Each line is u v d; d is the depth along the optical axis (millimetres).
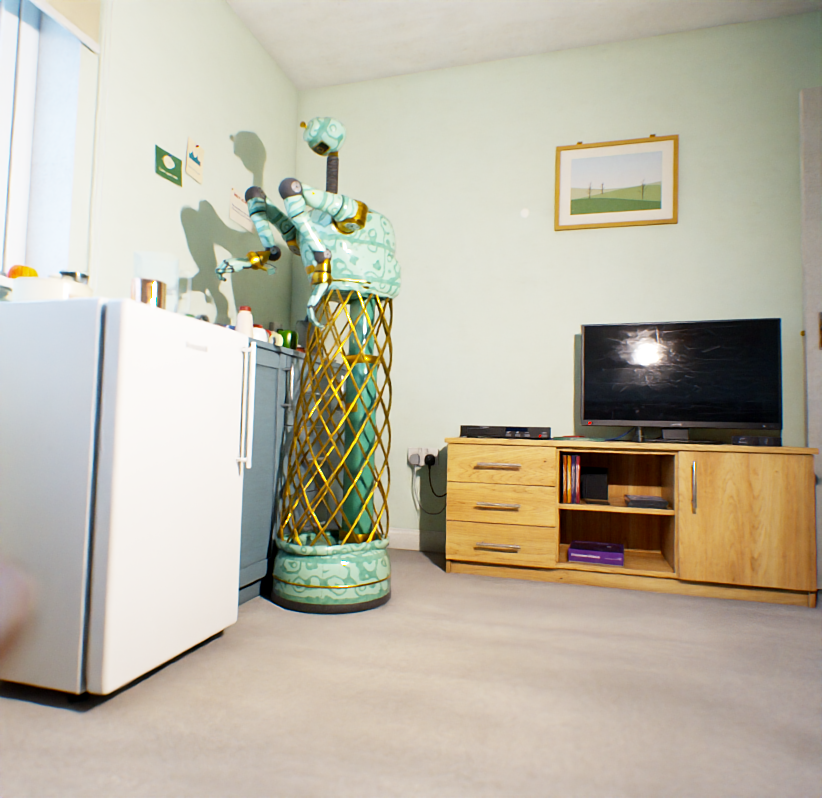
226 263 1959
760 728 1181
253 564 1921
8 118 1747
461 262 2877
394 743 1089
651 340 2414
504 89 2870
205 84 2393
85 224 1813
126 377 1204
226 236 2545
